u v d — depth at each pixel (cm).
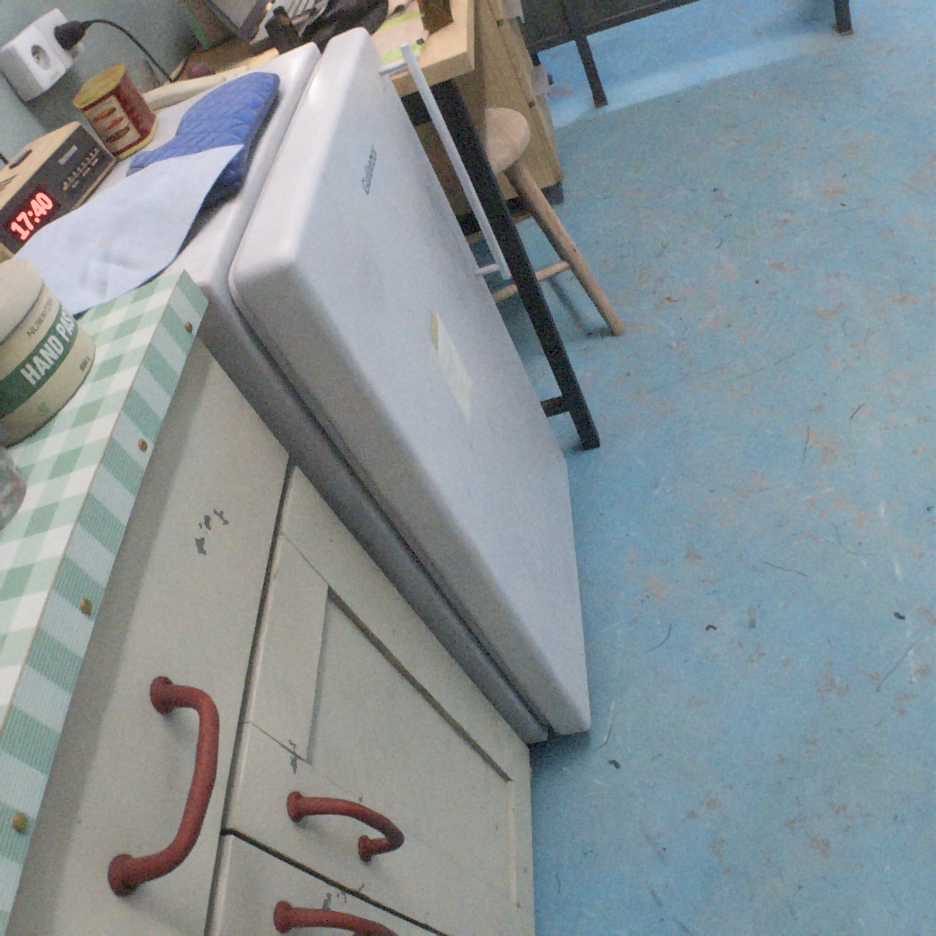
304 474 68.8
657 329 160.3
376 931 47.6
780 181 177.8
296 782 52.3
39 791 30.6
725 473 131.3
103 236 65.3
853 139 178.6
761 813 94.6
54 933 30.7
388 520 75.1
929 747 91.2
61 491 39.8
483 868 81.1
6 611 35.0
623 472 139.7
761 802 95.5
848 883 85.0
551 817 104.8
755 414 136.9
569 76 258.2
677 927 89.3
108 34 133.5
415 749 73.5
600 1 213.5
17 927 29.1
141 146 85.3
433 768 76.1
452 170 139.6
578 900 95.9
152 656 42.5
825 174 173.5
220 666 48.1
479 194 109.2
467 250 106.7
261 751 49.6
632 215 189.9
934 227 149.5
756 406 137.9
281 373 62.0
